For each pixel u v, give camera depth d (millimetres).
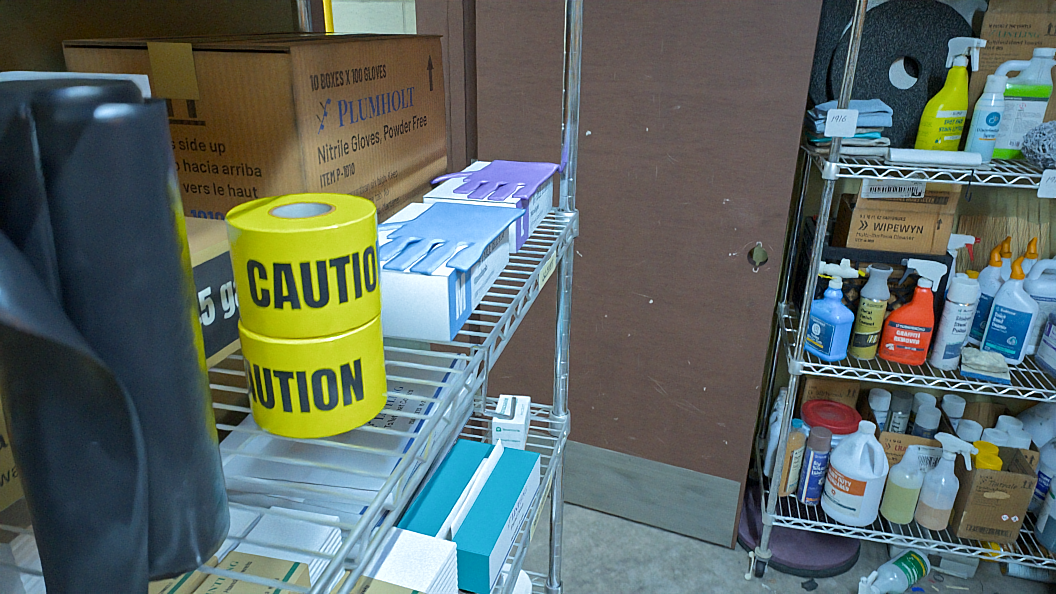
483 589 835
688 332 2081
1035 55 1693
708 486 2235
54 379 320
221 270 597
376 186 820
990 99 1669
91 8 771
